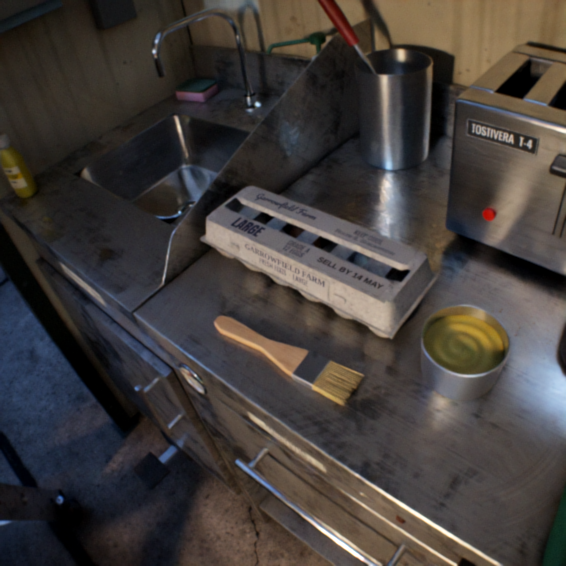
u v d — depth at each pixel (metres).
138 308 0.626
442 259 0.605
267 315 0.579
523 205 0.511
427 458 0.421
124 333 0.824
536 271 0.565
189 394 0.739
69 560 1.199
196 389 0.633
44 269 0.997
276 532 1.213
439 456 0.420
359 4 0.788
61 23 0.874
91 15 0.917
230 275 0.640
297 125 0.740
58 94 0.938
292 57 0.954
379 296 0.481
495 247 0.577
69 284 0.946
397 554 0.498
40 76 0.889
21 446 1.500
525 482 0.386
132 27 1.006
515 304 0.534
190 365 0.569
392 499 0.399
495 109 0.466
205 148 1.069
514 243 0.551
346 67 0.780
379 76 0.662
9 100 0.858
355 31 0.760
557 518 0.340
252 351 0.543
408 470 0.416
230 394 0.527
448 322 0.486
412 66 0.742
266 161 0.716
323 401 0.483
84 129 1.022
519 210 0.519
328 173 0.787
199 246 0.674
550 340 0.489
